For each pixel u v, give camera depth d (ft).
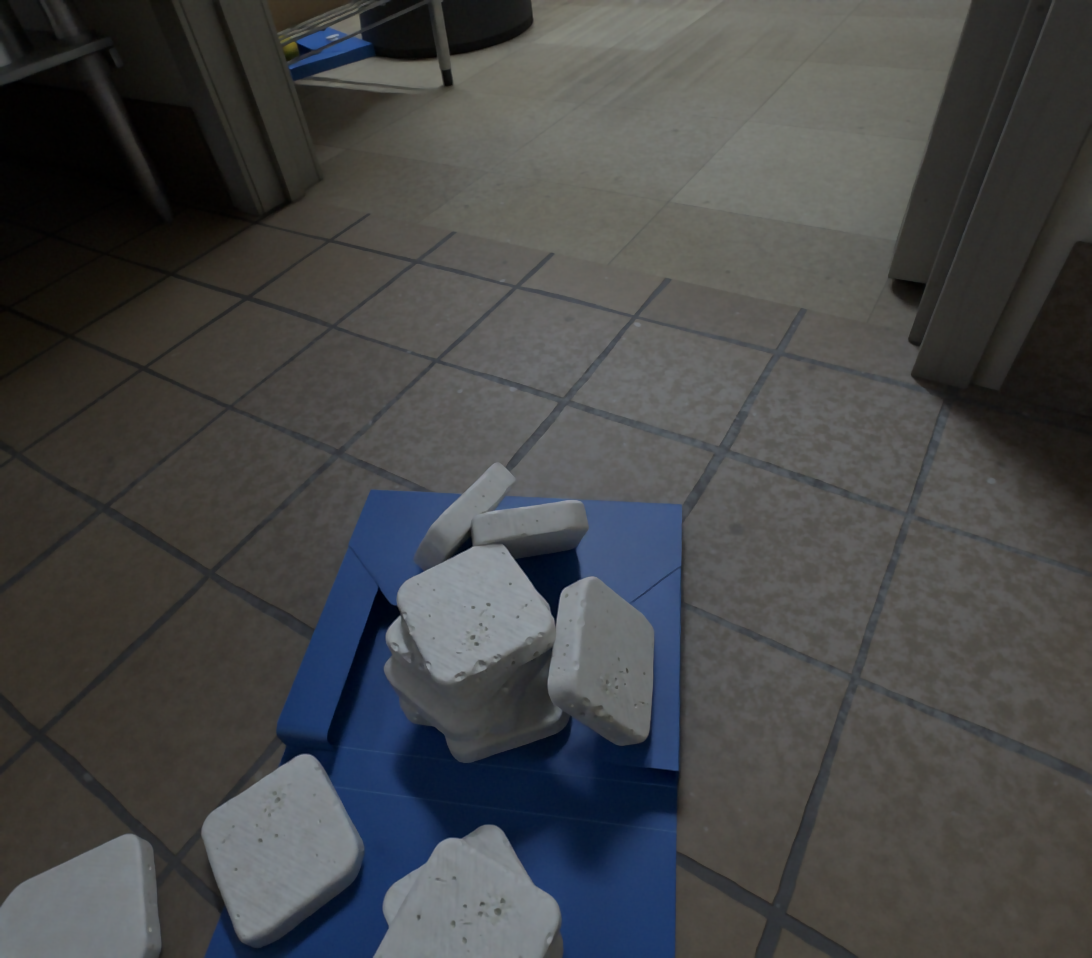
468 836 1.283
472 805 1.382
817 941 1.169
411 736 1.494
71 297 3.050
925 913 1.180
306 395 2.372
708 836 1.299
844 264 2.586
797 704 1.456
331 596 1.675
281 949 1.240
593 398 2.204
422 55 5.007
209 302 2.886
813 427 2.014
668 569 1.625
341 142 4.013
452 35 4.915
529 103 4.132
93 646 1.744
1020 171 1.620
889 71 3.896
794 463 1.925
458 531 1.467
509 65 4.691
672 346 2.347
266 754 1.501
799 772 1.361
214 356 2.600
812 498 1.833
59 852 1.401
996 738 1.365
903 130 3.341
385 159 3.761
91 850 1.333
